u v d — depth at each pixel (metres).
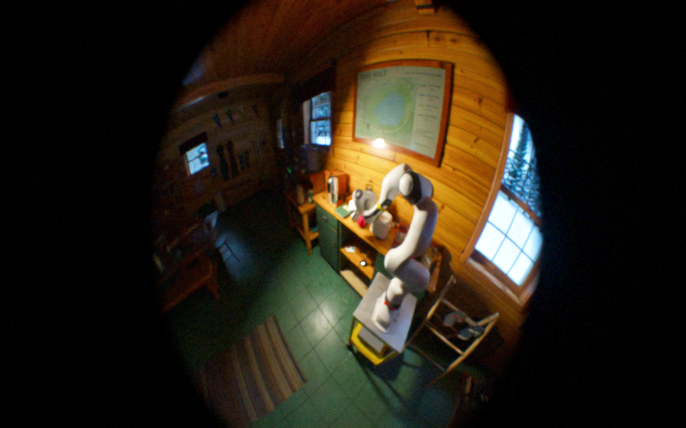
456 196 0.740
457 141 0.606
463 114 0.495
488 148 0.429
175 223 1.417
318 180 1.930
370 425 0.564
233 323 1.042
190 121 1.218
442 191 0.825
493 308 0.552
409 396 0.706
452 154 0.670
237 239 2.142
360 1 0.411
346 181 1.668
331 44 0.975
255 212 2.931
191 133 1.383
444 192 0.813
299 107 1.932
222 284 1.364
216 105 1.621
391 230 1.159
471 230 0.692
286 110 2.358
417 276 0.491
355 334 1.057
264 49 0.853
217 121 1.957
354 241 1.629
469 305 0.784
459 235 0.790
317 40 0.989
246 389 0.598
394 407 0.659
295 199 1.844
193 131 1.418
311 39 0.952
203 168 2.121
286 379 0.811
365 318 0.708
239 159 2.937
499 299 0.500
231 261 1.719
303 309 1.402
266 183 3.882
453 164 0.688
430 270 0.734
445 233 0.893
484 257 0.674
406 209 1.146
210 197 2.538
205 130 1.746
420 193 0.420
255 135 3.125
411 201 0.455
